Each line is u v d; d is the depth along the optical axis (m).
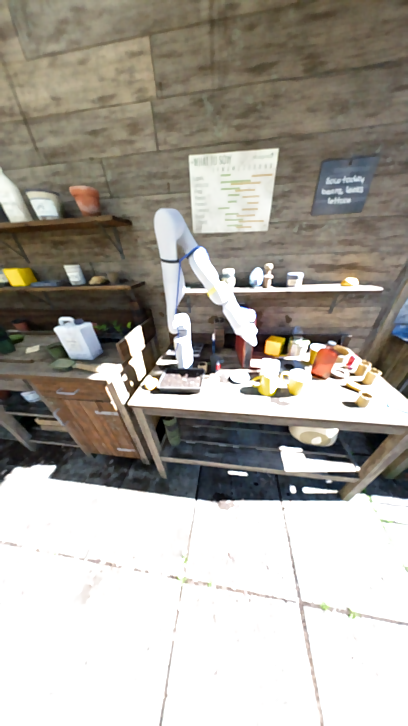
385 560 0.915
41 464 1.403
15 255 1.196
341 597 0.824
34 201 0.872
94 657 0.722
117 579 0.894
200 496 1.185
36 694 0.665
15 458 1.455
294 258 1.008
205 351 1.260
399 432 0.748
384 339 1.287
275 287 1.016
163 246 0.656
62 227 0.987
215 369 1.010
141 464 1.378
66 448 1.519
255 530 1.031
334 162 0.785
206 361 1.142
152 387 0.909
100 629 0.776
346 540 0.983
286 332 1.258
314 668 0.689
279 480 1.249
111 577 0.899
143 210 0.972
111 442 1.224
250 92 0.715
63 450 1.500
